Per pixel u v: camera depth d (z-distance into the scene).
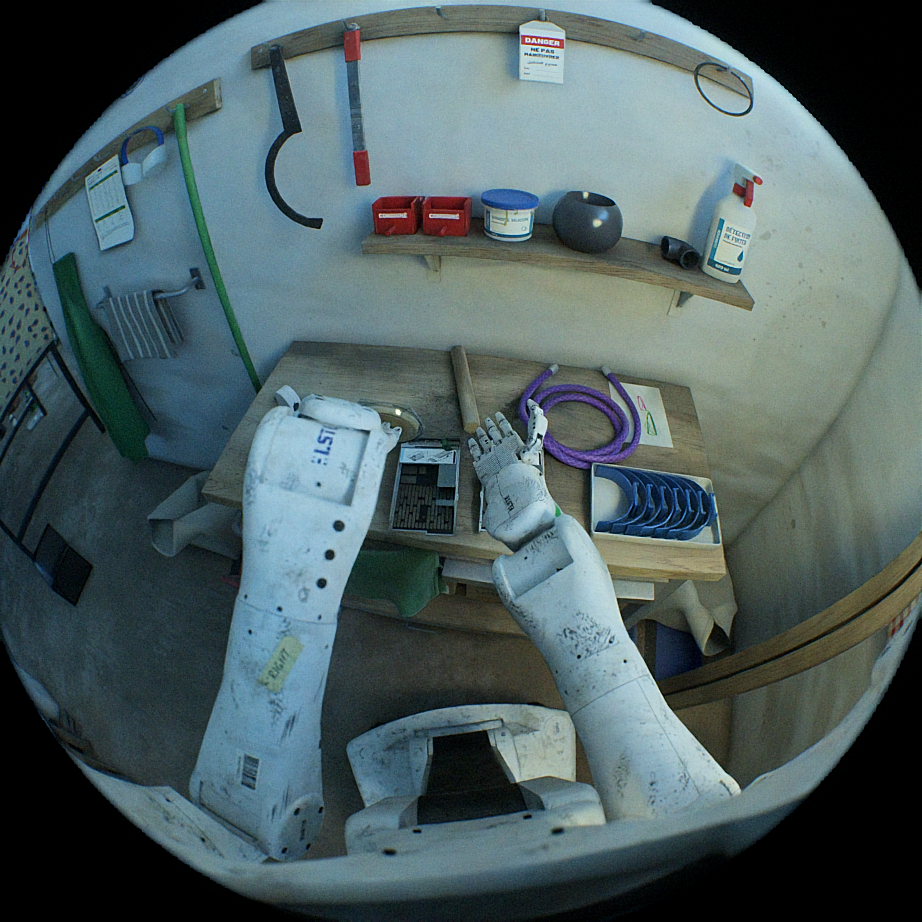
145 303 0.881
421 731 0.888
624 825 0.099
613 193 0.628
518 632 1.148
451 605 1.205
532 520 0.425
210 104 0.509
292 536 0.268
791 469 1.056
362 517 0.286
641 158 0.557
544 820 0.173
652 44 0.342
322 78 0.508
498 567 0.411
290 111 0.528
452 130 0.590
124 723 0.981
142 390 1.365
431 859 0.105
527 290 0.838
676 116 0.466
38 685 0.826
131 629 1.254
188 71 0.418
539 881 0.073
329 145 0.631
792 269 0.610
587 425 0.832
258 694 0.231
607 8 0.303
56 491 1.665
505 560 0.426
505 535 0.434
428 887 0.073
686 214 0.616
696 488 0.698
